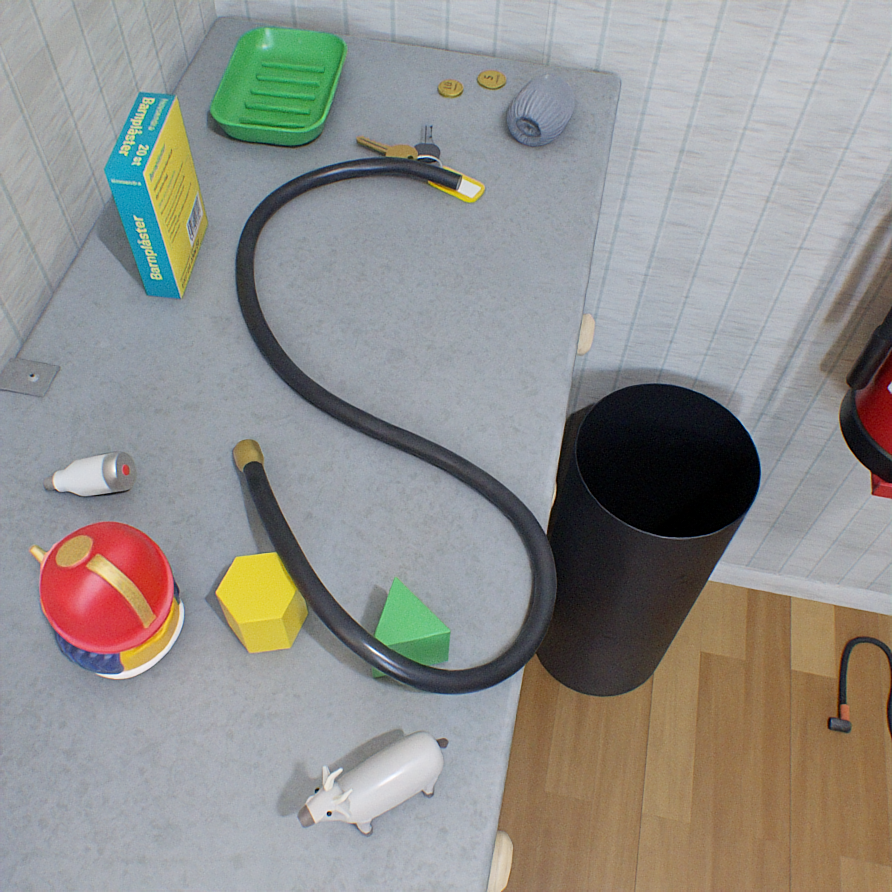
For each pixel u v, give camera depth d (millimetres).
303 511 540
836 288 945
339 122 732
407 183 696
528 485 554
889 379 857
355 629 445
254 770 460
